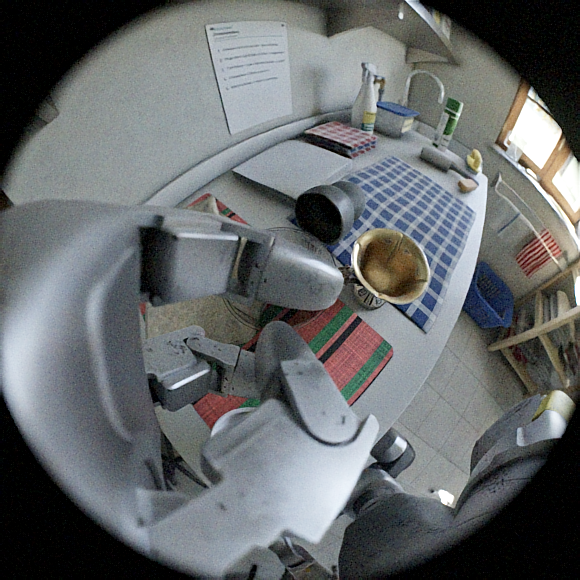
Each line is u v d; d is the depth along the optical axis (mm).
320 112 480
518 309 845
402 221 326
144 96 165
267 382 55
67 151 117
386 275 238
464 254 289
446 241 302
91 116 114
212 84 235
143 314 270
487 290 1042
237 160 423
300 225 306
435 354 220
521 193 485
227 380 82
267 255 63
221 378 93
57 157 105
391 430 361
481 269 1016
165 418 199
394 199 354
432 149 401
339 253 299
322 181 346
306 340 244
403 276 220
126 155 227
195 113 268
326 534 490
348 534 116
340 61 329
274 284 65
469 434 688
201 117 285
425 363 217
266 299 68
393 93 588
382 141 493
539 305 542
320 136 431
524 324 691
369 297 251
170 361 65
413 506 110
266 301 69
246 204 363
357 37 250
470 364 926
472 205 357
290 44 225
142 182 295
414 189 372
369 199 353
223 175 423
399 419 858
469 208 348
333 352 235
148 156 266
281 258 63
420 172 408
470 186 346
